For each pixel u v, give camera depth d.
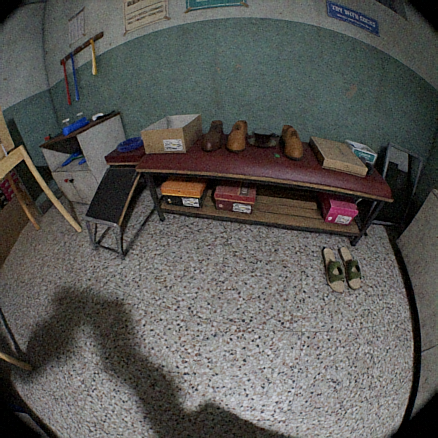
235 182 0.919
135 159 0.882
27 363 0.244
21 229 1.032
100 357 0.451
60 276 0.730
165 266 0.819
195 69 0.762
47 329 0.471
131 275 0.777
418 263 0.463
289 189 1.058
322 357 0.437
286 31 0.502
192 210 0.947
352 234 0.770
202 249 0.892
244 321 0.607
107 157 0.913
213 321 0.615
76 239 0.954
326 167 0.611
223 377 0.438
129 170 0.905
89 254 0.866
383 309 0.501
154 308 0.655
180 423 0.279
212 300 0.685
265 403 0.338
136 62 0.752
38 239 0.943
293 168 0.631
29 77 0.571
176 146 0.731
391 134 0.649
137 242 0.937
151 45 0.667
